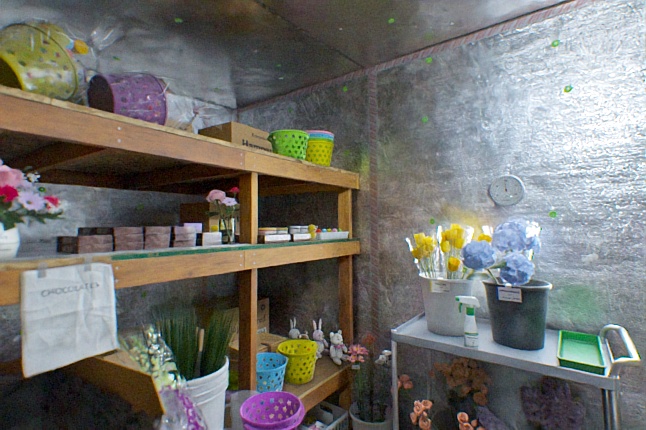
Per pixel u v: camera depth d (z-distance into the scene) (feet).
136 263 3.730
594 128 5.354
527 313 4.674
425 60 6.963
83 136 3.370
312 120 8.643
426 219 6.842
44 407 4.084
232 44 6.322
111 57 6.672
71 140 3.300
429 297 5.450
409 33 6.269
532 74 5.859
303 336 7.279
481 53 6.338
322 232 6.973
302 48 6.615
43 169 4.956
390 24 5.924
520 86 5.955
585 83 5.442
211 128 7.332
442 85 6.735
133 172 7.063
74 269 3.275
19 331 6.243
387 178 7.365
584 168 5.406
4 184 3.090
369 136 7.650
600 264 5.265
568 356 4.499
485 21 6.021
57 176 6.608
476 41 6.395
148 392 2.982
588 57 5.434
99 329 3.410
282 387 6.161
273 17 5.490
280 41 6.297
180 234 4.437
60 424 3.890
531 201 5.797
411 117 7.091
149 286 8.084
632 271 5.059
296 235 6.057
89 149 3.908
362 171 7.734
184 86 8.329
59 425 3.899
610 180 5.227
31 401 4.028
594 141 5.348
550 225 5.636
